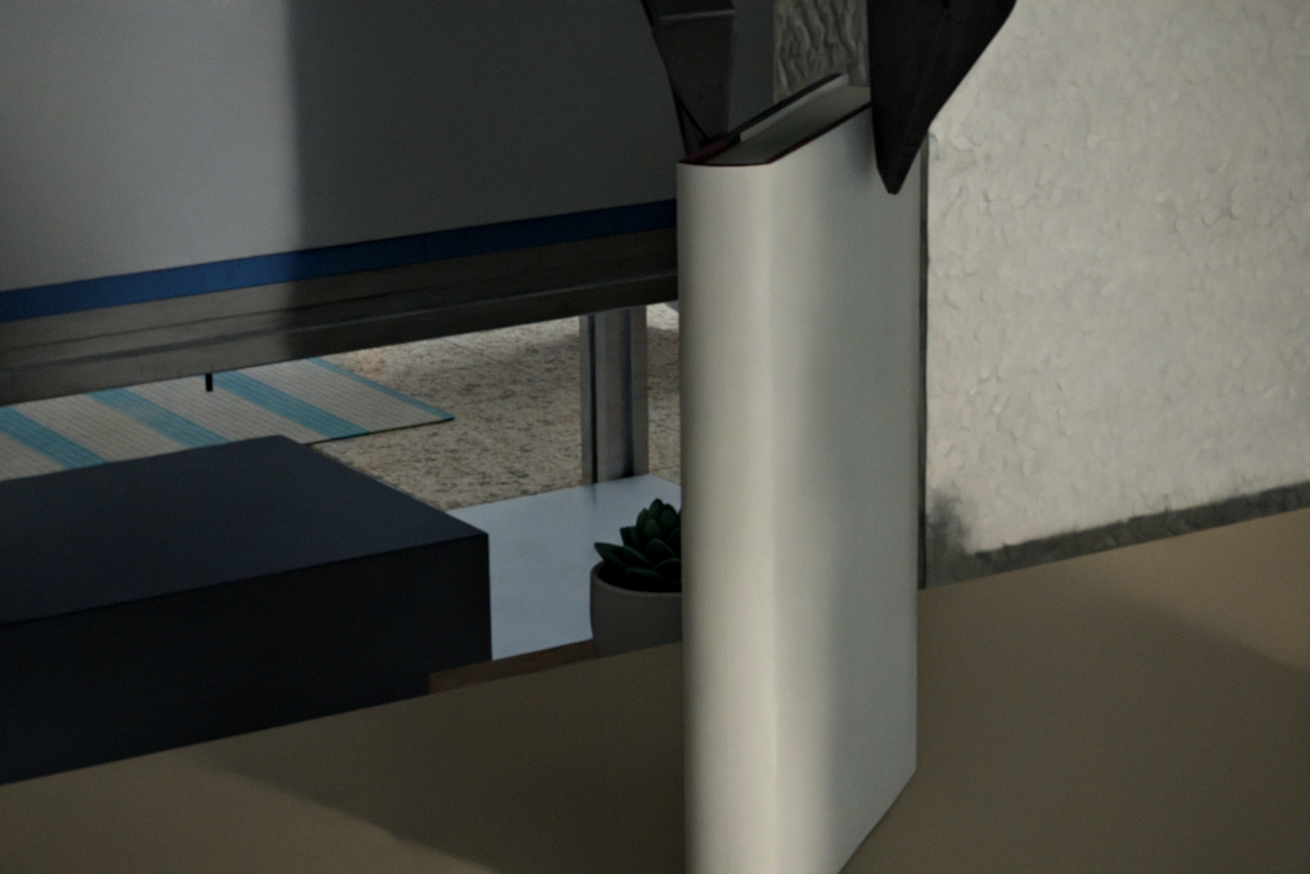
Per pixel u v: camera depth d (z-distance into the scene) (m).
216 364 1.819
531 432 4.177
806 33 1.314
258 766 1.056
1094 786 1.030
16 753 2.190
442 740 1.077
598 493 3.064
